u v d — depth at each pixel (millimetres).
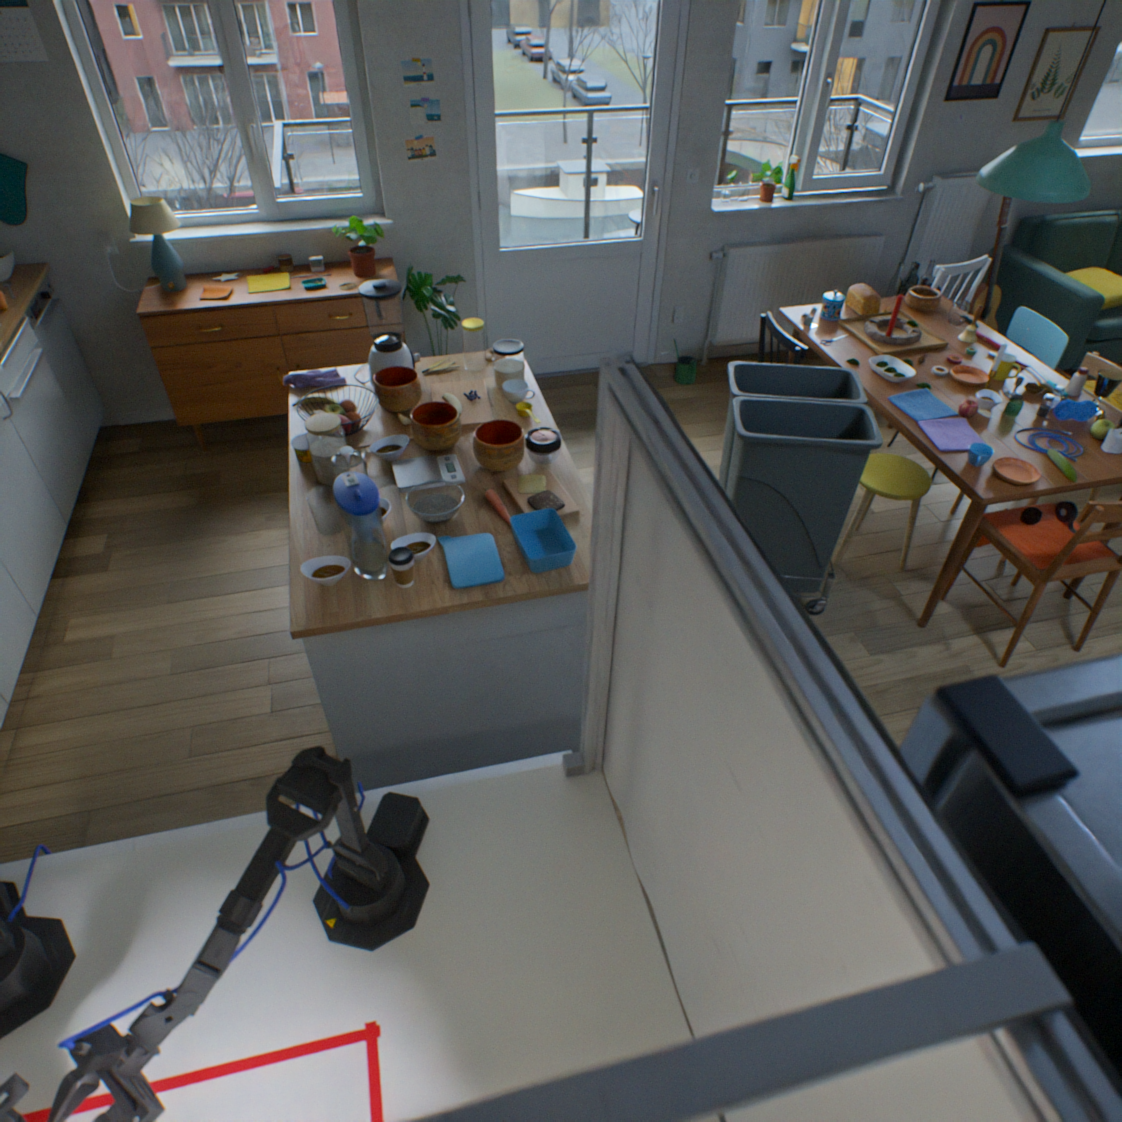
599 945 1430
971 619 3320
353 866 1390
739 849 976
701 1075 428
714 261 4604
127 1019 1327
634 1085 424
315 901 1473
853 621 3303
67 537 3633
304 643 2052
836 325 3714
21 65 3252
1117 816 567
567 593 2145
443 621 2126
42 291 3678
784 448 2772
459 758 2560
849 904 722
